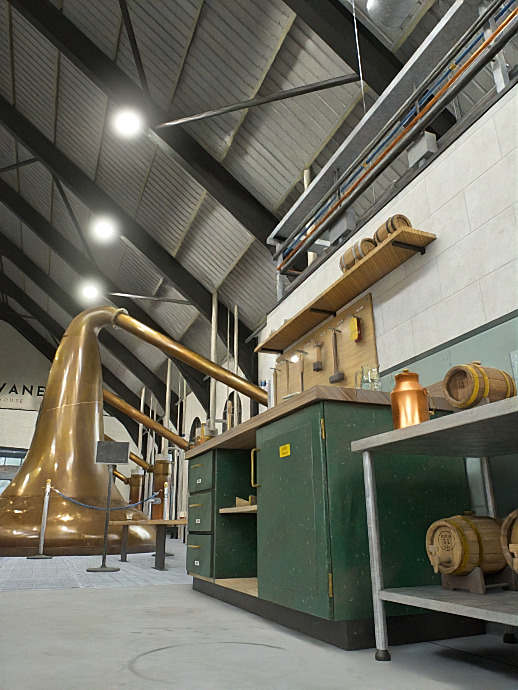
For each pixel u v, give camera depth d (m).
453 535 1.516
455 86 2.400
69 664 1.488
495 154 2.121
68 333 9.409
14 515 7.242
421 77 2.842
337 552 1.727
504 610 1.162
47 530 7.067
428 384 2.346
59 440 8.429
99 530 7.375
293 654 1.599
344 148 3.386
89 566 5.248
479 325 2.098
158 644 1.748
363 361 2.835
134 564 5.528
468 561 1.462
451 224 2.327
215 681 1.324
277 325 4.097
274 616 2.148
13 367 26.442
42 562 5.820
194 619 2.221
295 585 1.878
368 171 3.093
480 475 1.998
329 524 1.753
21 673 1.391
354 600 1.695
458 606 1.267
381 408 1.981
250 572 2.875
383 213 2.860
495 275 2.048
